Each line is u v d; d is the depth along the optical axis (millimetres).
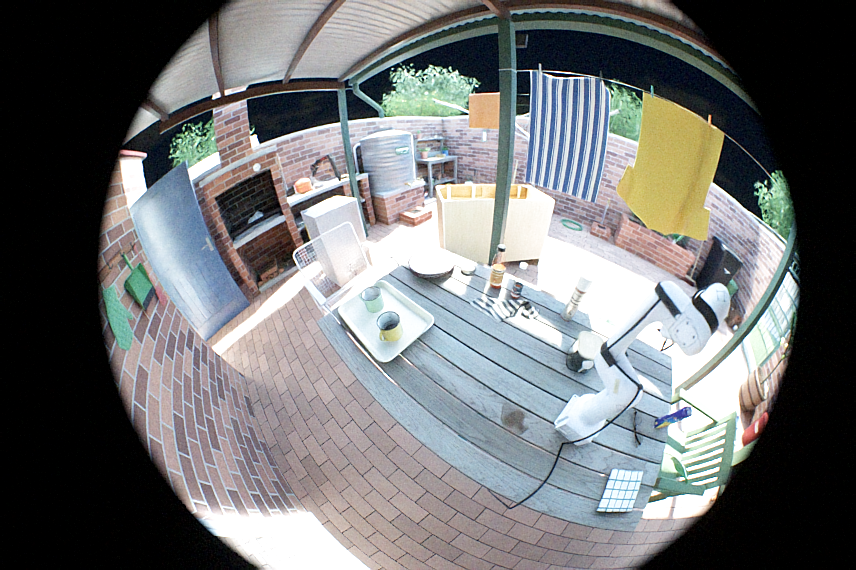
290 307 1775
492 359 643
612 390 295
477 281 962
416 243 2710
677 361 992
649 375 473
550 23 424
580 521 156
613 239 2875
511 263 2314
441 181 4357
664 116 351
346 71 1318
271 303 1805
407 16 560
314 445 801
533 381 565
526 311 793
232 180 1162
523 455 380
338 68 1191
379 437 934
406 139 2680
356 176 2600
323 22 364
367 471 740
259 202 1883
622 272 2132
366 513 501
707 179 307
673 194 520
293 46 516
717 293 128
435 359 651
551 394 526
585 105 610
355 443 878
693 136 272
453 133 4009
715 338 921
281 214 1921
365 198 2917
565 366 591
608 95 509
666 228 642
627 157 2091
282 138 1788
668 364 470
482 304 842
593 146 719
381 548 301
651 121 420
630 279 2011
